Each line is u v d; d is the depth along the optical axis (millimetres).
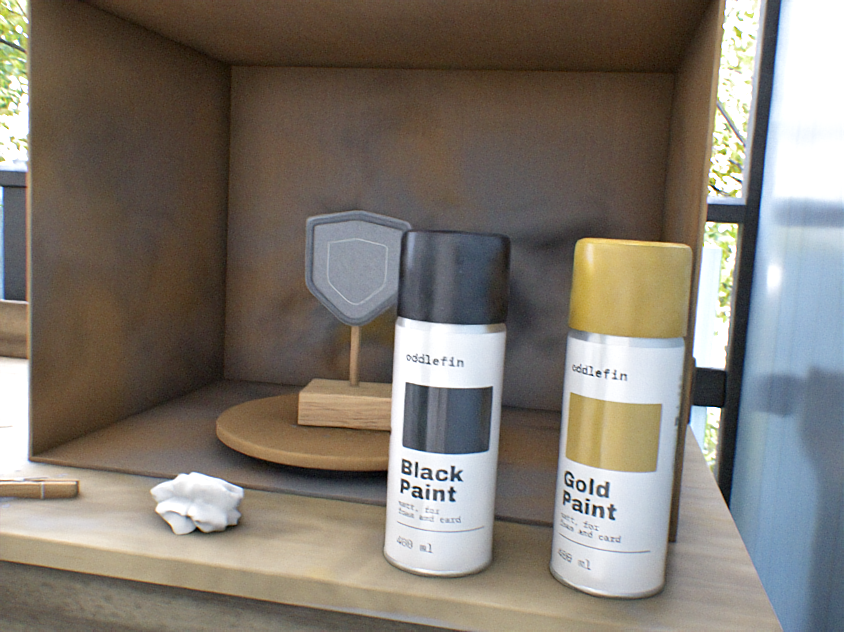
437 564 473
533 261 879
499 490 619
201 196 878
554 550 484
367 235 692
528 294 883
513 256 882
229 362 964
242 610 505
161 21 715
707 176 517
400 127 893
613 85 843
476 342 461
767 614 451
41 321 639
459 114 879
